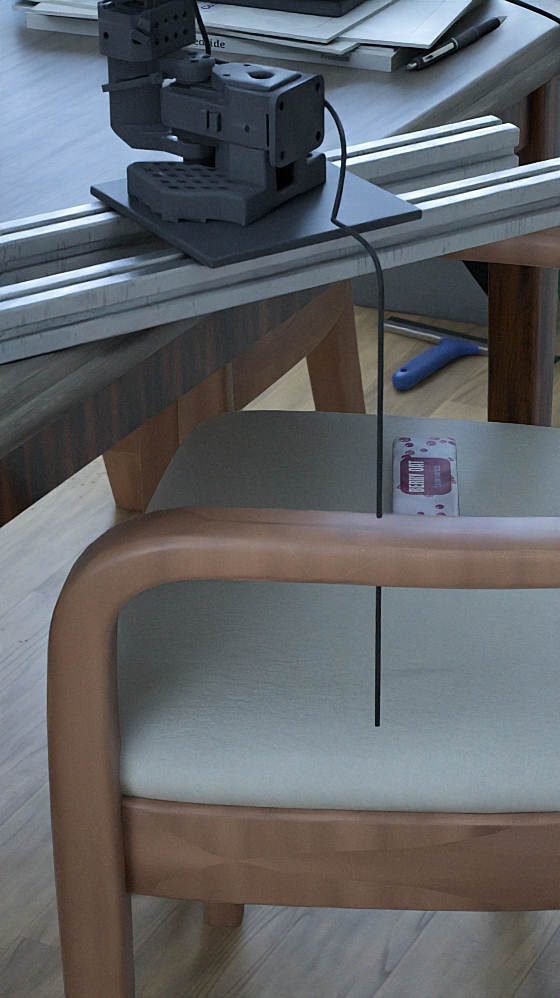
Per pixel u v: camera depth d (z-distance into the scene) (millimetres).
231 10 1799
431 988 2043
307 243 1368
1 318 1296
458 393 3061
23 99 1697
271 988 2045
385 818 1476
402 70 1745
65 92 1710
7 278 1388
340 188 1364
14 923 2126
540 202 1467
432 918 2126
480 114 1708
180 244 1364
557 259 1791
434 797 1469
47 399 1300
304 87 1379
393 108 1672
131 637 1592
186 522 1398
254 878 1500
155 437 2022
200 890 1509
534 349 1994
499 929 2112
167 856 1502
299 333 2201
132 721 1504
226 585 1638
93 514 2788
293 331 2188
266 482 1768
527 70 1778
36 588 2641
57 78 1737
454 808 1473
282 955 2084
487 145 1533
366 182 1441
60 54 1786
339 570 1379
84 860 1489
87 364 1335
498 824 1472
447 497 1706
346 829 1479
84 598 1407
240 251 1348
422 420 1870
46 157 1593
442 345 3136
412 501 1701
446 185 1452
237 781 1475
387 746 1478
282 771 1472
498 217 1454
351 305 2476
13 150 1606
